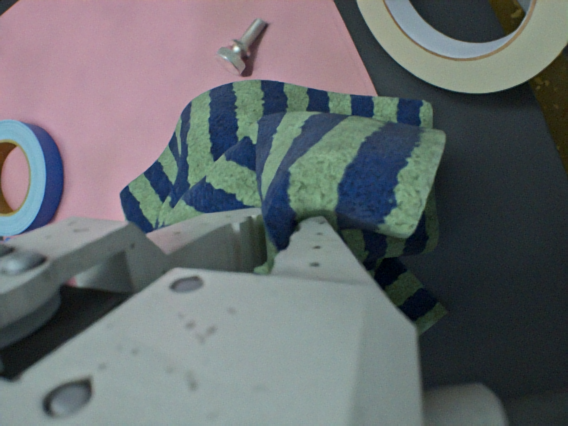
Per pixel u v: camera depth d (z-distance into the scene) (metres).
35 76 0.254
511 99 0.193
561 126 0.940
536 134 0.191
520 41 0.138
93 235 0.055
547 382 0.193
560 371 0.191
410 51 0.186
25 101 0.256
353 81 0.207
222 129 0.175
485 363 0.201
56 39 0.249
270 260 0.098
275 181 0.096
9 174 0.262
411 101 0.199
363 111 0.201
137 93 0.235
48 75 0.251
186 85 0.228
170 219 0.170
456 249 0.203
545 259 0.192
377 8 0.183
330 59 0.209
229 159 0.157
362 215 0.091
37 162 0.233
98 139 0.243
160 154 0.233
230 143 0.175
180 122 0.205
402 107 0.199
